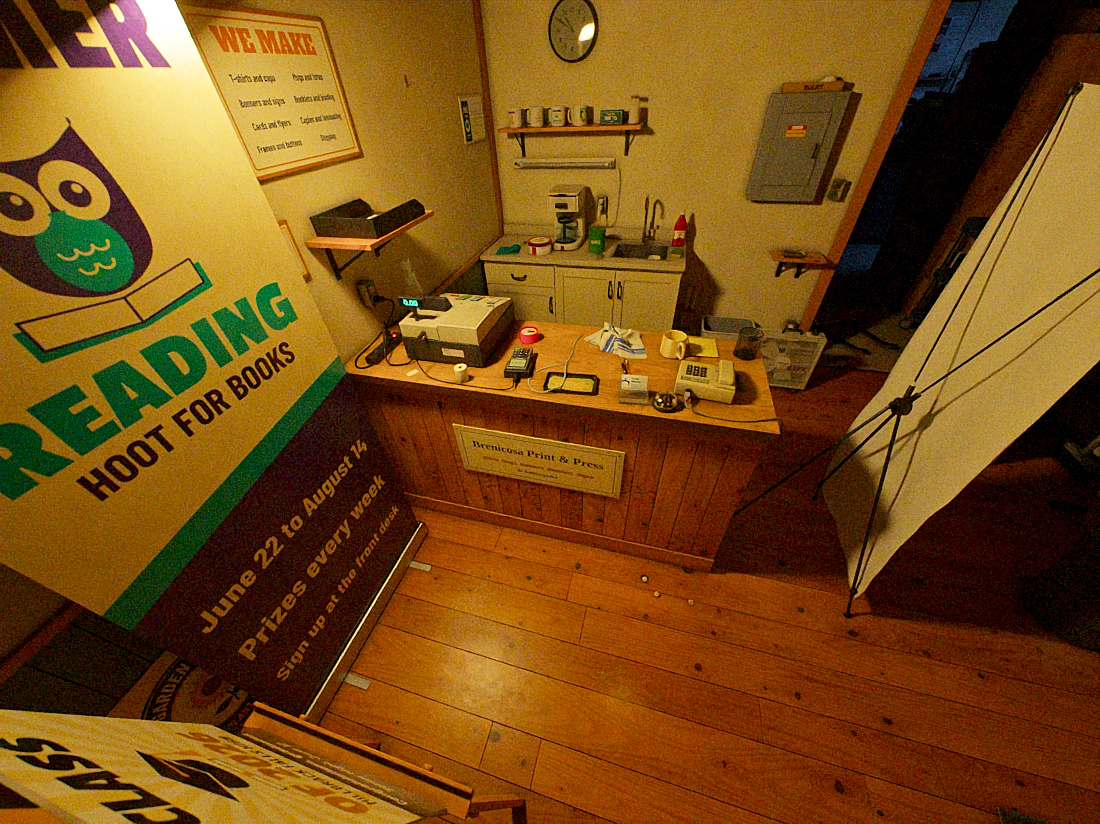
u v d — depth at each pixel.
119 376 0.787
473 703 1.477
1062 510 1.978
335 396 1.345
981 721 1.366
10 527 0.673
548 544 1.969
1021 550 1.830
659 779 1.296
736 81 2.099
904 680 1.469
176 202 0.838
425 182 1.964
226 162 0.920
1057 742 1.314
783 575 1.794
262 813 0.450
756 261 2.632
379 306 1.773
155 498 0.876
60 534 0.735
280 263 1.086
